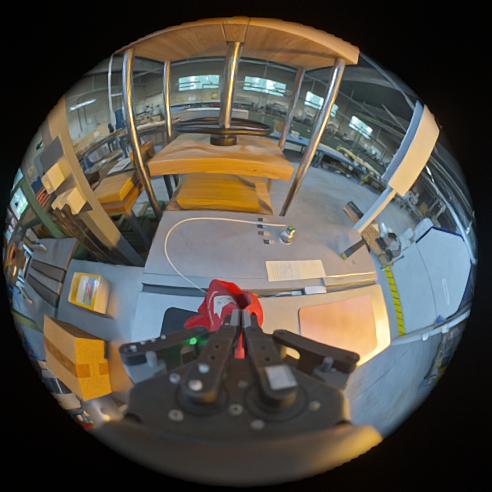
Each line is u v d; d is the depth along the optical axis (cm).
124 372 24.7
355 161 261.8
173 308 31.4
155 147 182.1
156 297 32.3
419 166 17.7
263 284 38.1
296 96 42.6
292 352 28.9
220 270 38.8
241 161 48.2
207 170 50.9
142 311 29.6
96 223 37.1
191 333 7.6
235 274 38.7
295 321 33.4
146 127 132.9
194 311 31.9
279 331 8.1
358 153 373.4
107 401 25.9
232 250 42.6
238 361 5.5
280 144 73.2
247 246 44.0
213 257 40.7
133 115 25.5
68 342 12.8
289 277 40.0
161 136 215.6
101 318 32.2
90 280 32.1
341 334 31.2
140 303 30.6
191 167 48.9
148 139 213.2
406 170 23.5
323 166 306.3
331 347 5.7
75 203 22.1
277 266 41.5
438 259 50.5
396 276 126.2
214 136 54.0
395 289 123.1
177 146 53.8
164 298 32.6
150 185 56.5
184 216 47.7
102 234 42.7
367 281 44.5
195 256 40.1
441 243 45.1
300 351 6.3
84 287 30.1
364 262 47.3
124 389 20.7
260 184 99.3
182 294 36.0
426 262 72.1
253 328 8.7
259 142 65.9
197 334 7.6
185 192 74.5
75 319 27.2
